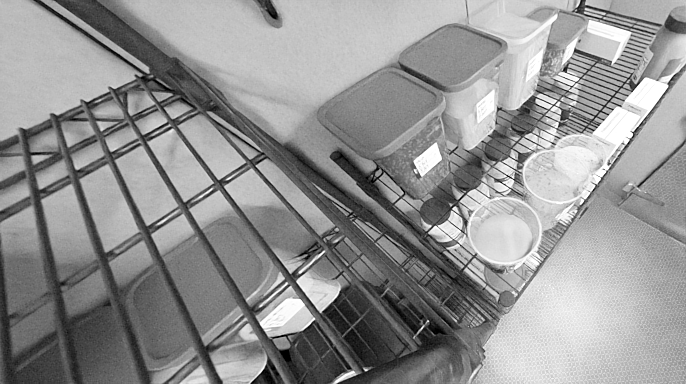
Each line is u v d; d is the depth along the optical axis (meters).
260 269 0.315
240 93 0.322
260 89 0.335
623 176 1.862
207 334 0.279
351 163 0.521
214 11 0.267
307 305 0.120
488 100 0.478
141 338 0.281
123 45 0.216
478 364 0.106
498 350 1.665
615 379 1.545
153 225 0.155
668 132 1.392
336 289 0.471
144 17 0.237
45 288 0.287
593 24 0.666
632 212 2.040
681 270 1.836
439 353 0.083
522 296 1.824
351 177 0.500
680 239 1.909
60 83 0.223
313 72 0.372
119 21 0.209
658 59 0.528
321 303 0.448
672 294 1.761
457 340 0.107
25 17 0.196
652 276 1.830
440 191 0.894
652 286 1.796
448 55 0.418
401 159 0.392
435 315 0.115
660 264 1.868
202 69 0.284
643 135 1.505
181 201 0.159
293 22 0.322
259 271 0.314
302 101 0.383
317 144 0.440
